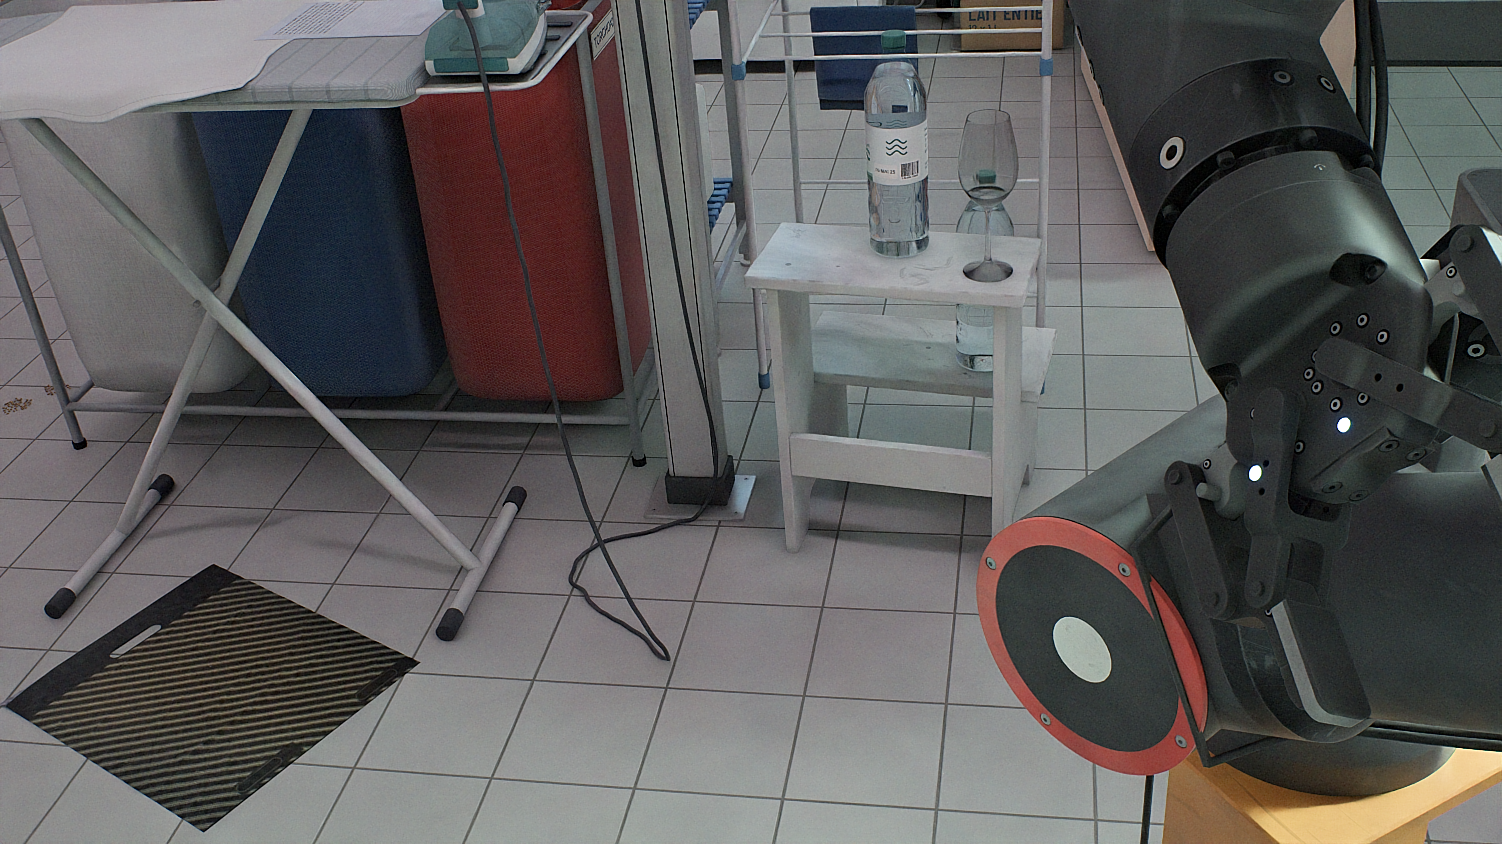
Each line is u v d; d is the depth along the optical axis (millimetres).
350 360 2705
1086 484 628
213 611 2415
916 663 2188
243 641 2343
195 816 2029
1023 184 3624
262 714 2195
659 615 2327
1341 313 469
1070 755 2007
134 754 2141
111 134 2542
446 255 2556
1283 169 484
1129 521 592
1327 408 465
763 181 3759
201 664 2303
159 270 2671
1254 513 474
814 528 2491
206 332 2339
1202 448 630
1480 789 744
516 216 2496
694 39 4426
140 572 2527
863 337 2512
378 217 2554
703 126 3083
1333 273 470
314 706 2201
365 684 2234
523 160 2442
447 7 1817
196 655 2323
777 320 2218
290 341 2703
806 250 2229
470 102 2404
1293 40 521
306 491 2703
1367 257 464
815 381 2435
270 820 2015
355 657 2290
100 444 2902
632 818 1971
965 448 2661
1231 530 503
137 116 2524
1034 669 647
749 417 2805
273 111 2470
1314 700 444
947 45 4554
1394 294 452
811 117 4117
